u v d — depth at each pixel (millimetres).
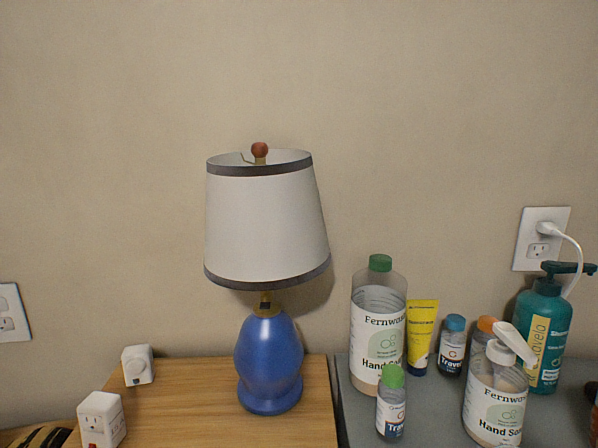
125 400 599
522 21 523
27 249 630
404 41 527
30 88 547
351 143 574
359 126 566
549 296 565
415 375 634
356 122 564
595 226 625
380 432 521
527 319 578
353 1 510
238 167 419
